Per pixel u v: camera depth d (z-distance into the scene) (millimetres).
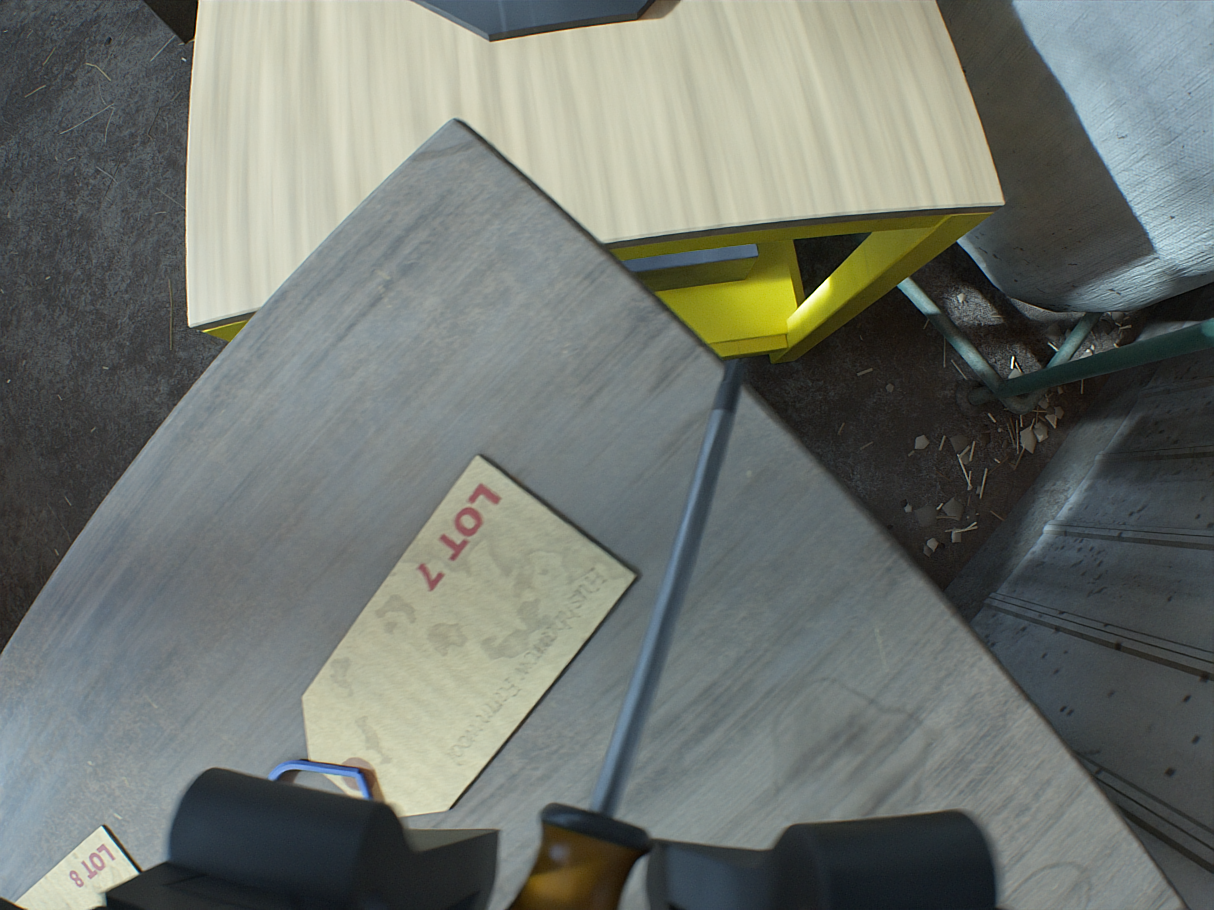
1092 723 517
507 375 230
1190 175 410
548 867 113
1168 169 424
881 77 398
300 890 60
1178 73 349
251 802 65
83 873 230
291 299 234
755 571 224
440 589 227
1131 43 373
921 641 221
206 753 230
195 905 51
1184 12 310
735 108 401
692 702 223
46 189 1093
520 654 225
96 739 232
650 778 223
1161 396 798
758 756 222
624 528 226
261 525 232
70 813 232
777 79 400
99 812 231
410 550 228
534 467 228
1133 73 388
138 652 232
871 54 398
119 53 1097
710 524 225
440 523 228
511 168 233
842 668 222
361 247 233
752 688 223
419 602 227
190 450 234
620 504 227
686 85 403
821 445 1015
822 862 63
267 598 231
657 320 228
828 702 221
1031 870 214
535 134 405
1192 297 880
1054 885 213
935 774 218
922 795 218
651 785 223
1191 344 499
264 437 233
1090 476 845
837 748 221
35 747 234
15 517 1071
